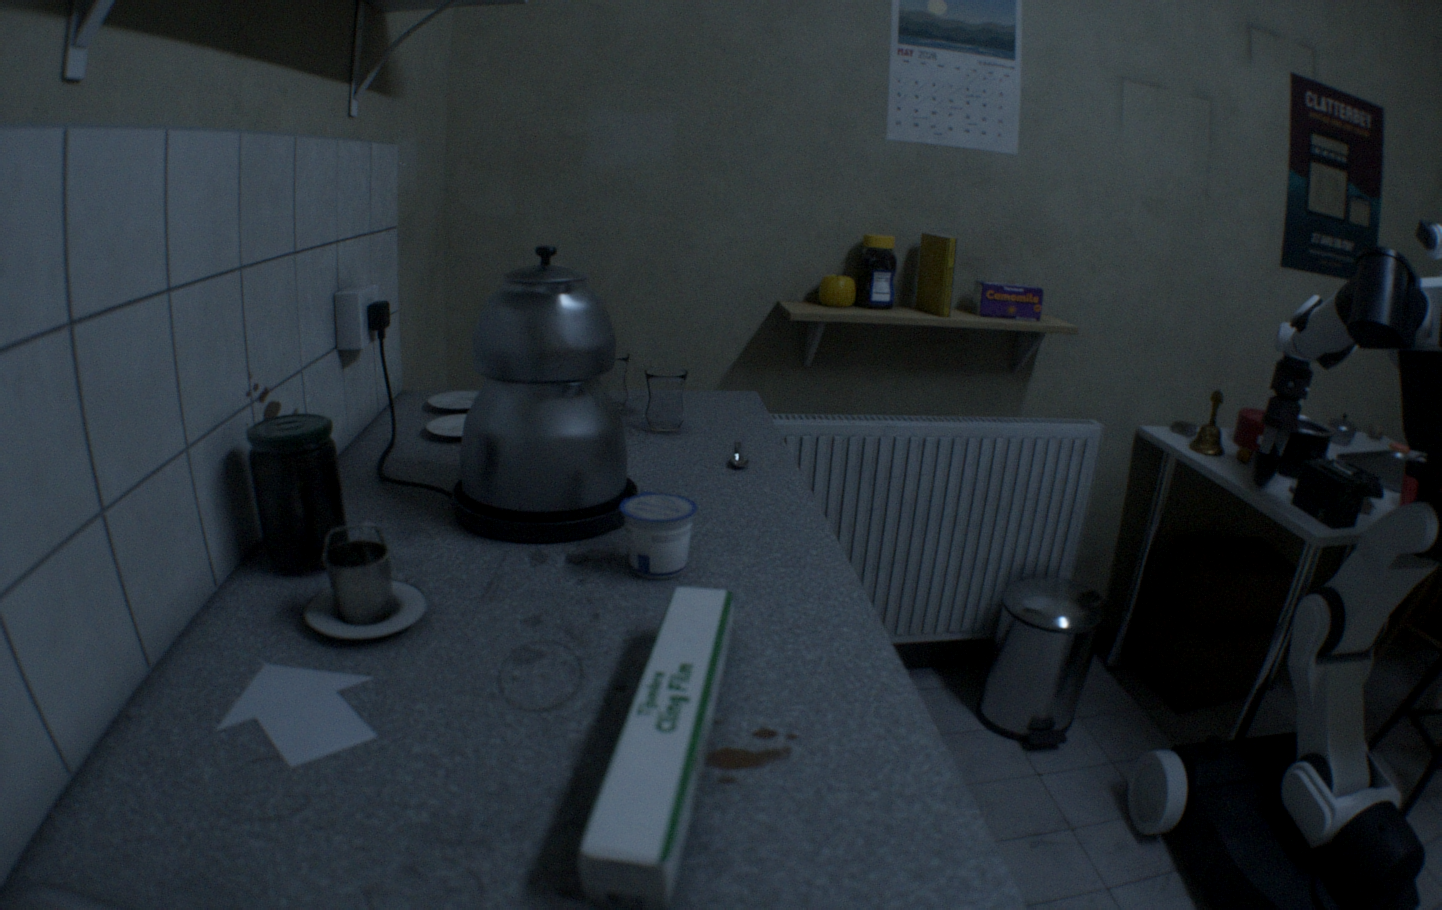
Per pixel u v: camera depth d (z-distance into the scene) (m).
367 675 0.590
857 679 0.627
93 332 0.473
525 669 0.620
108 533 0.502
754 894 0.410
